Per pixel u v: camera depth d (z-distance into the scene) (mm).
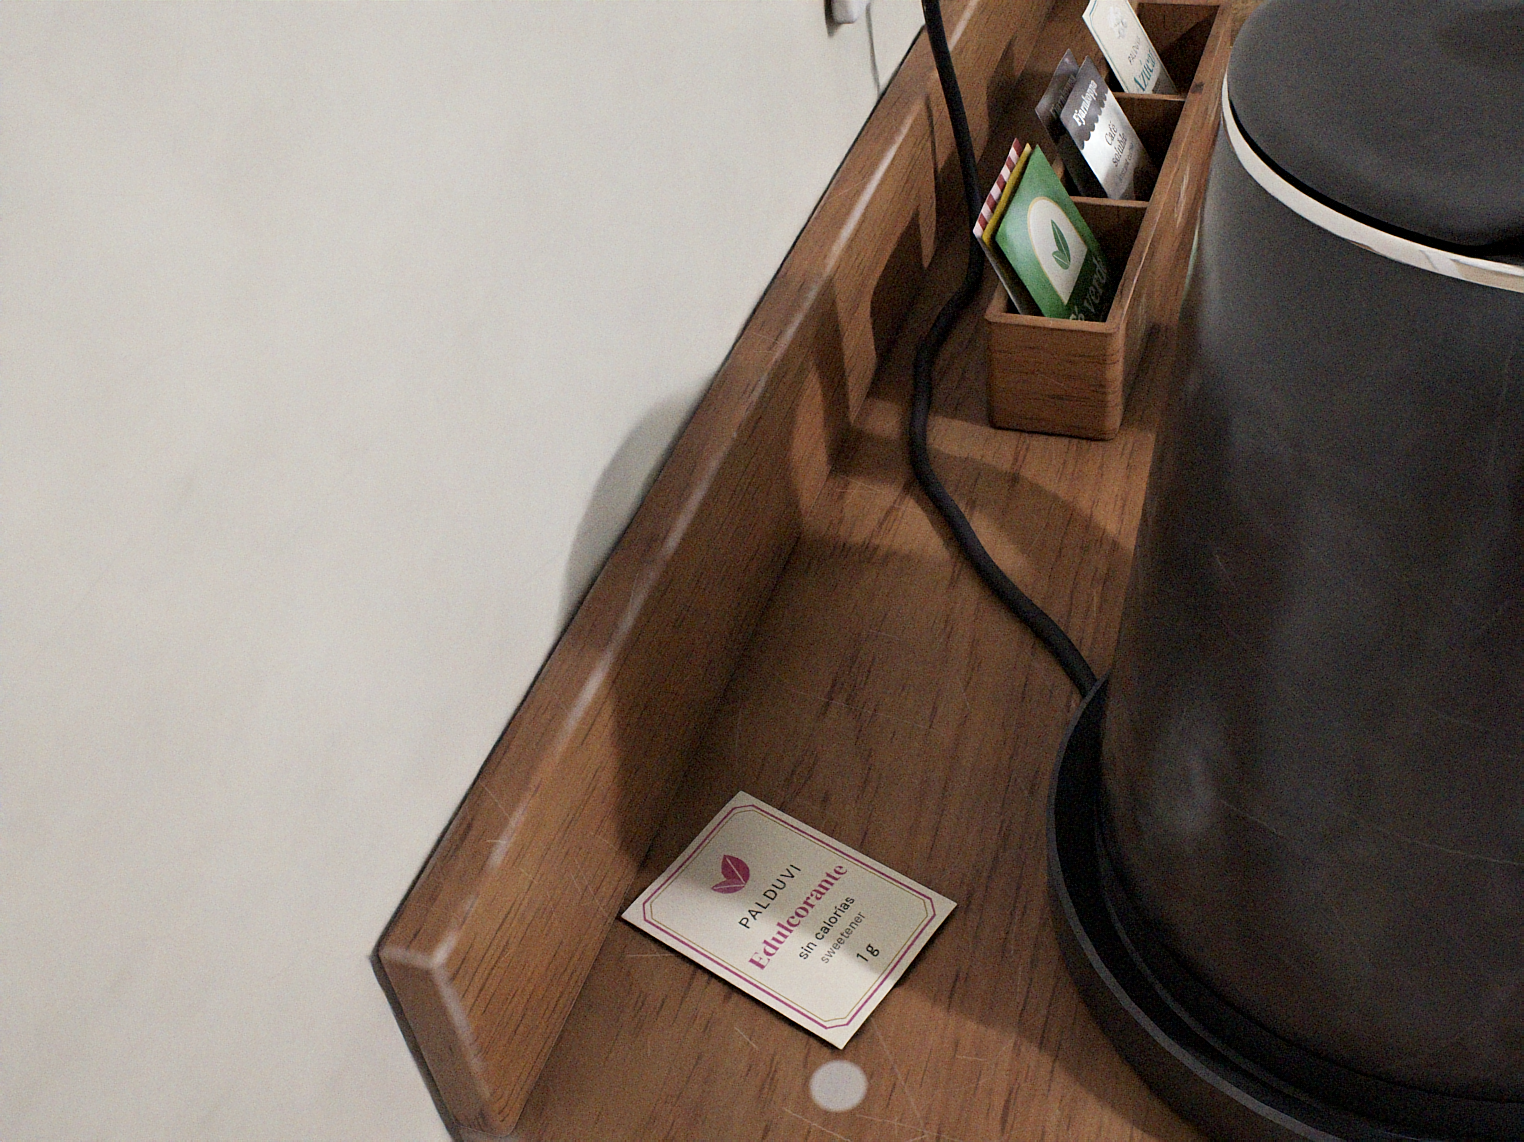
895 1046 396
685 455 463
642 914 430
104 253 251
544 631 410
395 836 355
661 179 442
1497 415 252
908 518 540
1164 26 712
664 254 450
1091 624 494
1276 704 307
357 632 330
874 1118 382
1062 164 611
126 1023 279
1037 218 559
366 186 313
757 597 505
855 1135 380
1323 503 279
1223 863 338
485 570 377
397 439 335
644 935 428
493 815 371
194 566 280
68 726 257
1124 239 599
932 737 468
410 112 324
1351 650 289
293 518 305
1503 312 243
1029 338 541
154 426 266
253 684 300
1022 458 557
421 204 332
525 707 396
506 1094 382
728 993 412
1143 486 539
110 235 251
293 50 287
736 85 483
